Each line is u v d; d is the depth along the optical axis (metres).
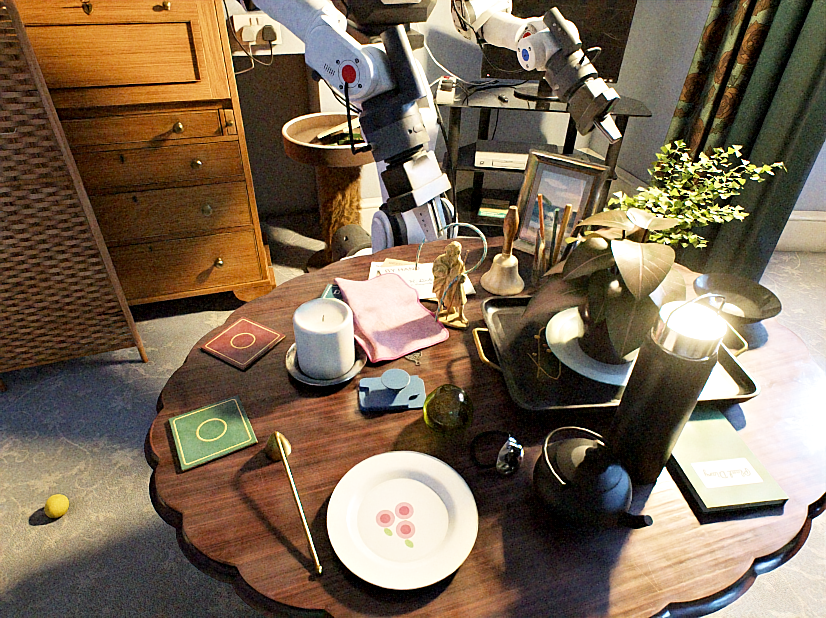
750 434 0.715
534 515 0.610
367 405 0.730
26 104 1.216
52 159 1.299
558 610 0.527
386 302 0.905
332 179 1.892
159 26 1.470
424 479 0.636
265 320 0.891
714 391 0.751
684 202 0.899
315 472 0.651
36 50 1.391
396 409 0.735
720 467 0.653
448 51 2.356
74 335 1.582
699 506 0.623
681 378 0.535
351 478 0.627
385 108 0.725
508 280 0.961
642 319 0.658
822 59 1.645
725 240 1.985
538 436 0.704
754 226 1.958
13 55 1.156
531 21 1.165
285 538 0.581
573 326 0.855
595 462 0.576
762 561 0.582
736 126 1.816
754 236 1.892
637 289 0.640
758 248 1.887
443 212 1.230
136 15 1.456
